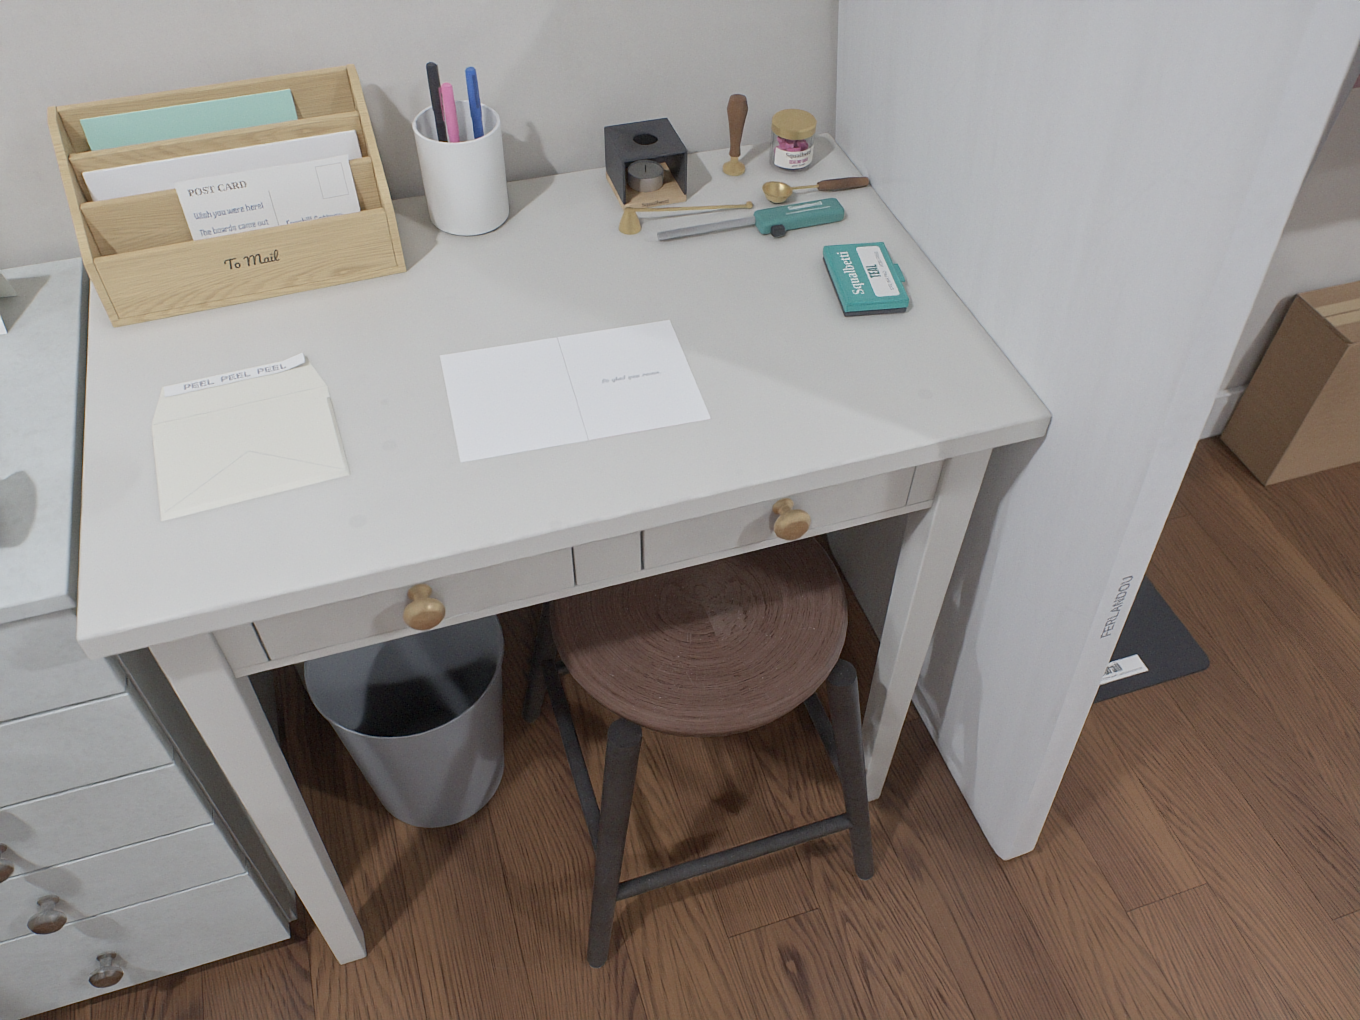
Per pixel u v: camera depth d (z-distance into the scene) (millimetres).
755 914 1423
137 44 991
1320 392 1791
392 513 869
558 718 1385
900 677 1289
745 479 903
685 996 1353
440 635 1483
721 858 1321
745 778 1552
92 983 1208
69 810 1021
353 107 1065
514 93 1138
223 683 907
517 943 1391
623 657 1143
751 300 1061
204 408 942
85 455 902
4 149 1019
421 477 895
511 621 1721
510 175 1205
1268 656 1714
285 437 915
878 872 1465
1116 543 929
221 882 1200
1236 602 1783
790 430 943
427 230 1124
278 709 1606
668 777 1550
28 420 941
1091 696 1136
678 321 1037
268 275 1027
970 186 987
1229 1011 1358
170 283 998
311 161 1006
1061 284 889
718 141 1258
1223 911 1442
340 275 1054
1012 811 1366
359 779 1536
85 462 897
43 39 964
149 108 1000
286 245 1012
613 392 968
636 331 1025
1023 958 1395
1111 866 1479
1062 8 778
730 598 1198
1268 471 1940
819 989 1363
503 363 990
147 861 1124
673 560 993
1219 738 1614
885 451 929
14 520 867
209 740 956
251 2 996
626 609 1184
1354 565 1842
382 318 1029
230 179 991
